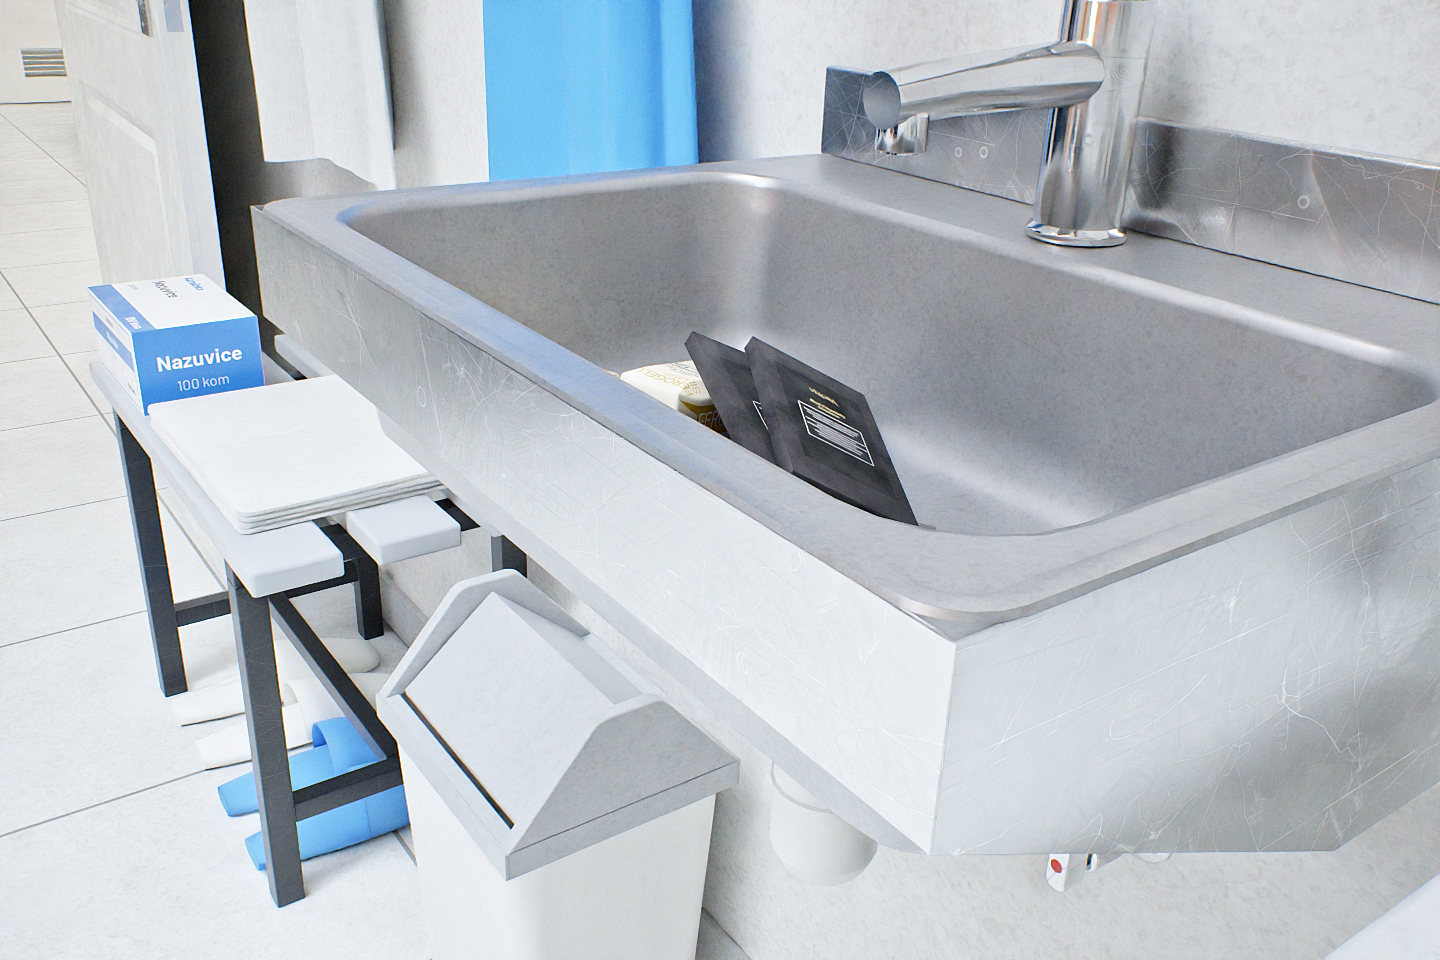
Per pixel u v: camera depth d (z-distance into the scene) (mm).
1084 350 612
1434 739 487
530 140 1043
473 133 1340
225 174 2159
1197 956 764
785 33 895
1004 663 296
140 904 1368
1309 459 386
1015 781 318
